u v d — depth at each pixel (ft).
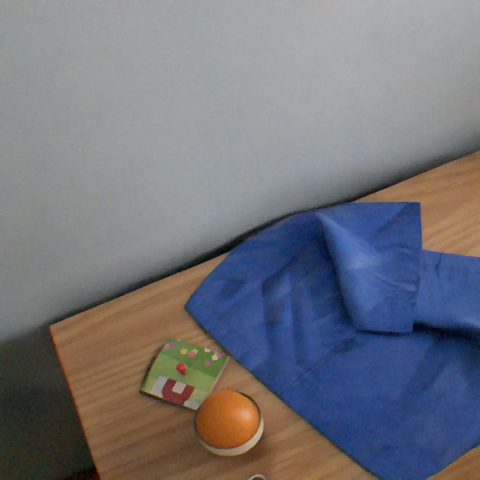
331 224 3.661
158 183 3.436
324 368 3.336
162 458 3.095
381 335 3.429
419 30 3.588
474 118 4.067
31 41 2.789
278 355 3.376
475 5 3.643
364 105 3.703
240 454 3.109
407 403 3.233
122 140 3.226
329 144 3.747
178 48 3.102
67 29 2.832
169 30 3.037
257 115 3.467
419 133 3.961
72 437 4.120
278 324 3.469
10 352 3.585
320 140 3.709
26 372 3.704
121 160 3.280
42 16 2.754
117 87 3.075
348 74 3.558
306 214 3.732
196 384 3.277
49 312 3.561
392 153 3.959
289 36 3.305
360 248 3.648
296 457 3.102
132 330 3.463
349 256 3.577
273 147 3.610
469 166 4.005
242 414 2.987
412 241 3.722
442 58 3.744
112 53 2.979
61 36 2.837
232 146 3.503
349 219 3.808
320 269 3.641
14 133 2.969
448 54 3.745
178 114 3.281
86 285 3.574
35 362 3.695
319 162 3.784
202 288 3.588
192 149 3.415
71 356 3.381
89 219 3.374
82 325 3.479
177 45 3.092
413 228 3.771
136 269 3.657
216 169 3.537
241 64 3.280
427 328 3.445
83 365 3.354
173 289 3.594
